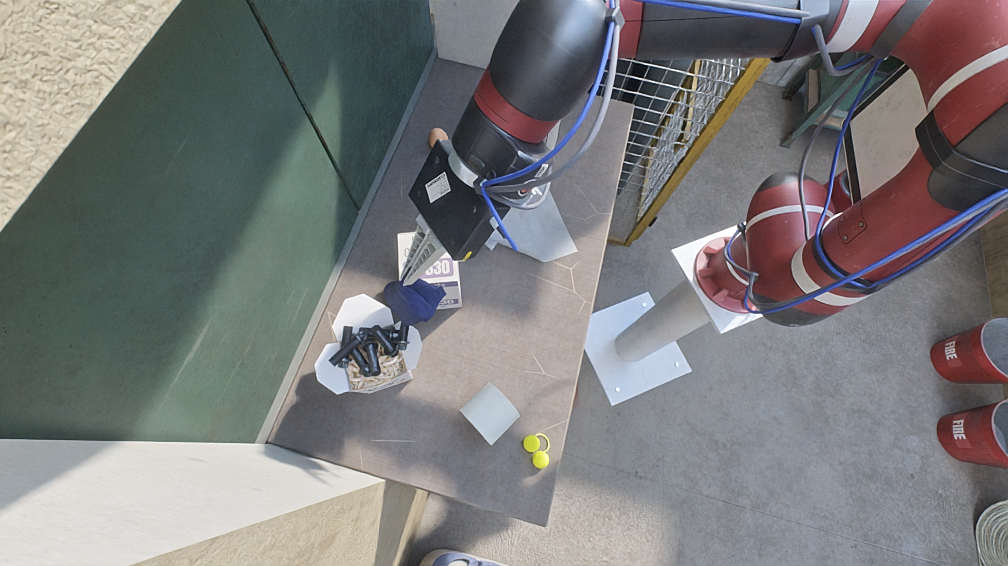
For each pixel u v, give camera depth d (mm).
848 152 731
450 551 1540
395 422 802
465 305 887
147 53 402
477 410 737
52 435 411
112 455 401
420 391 824
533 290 904
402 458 781
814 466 1720
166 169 454
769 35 433
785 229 714
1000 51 351
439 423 804
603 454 1709
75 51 132
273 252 678
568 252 936
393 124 1005
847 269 536
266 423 794
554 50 350
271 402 796
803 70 2254
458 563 1421
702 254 1095
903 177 428
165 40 416
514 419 756
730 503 1664
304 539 445
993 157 361
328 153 766
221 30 475
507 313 884
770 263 708
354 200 914
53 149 134
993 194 372
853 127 730
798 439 1755
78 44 133
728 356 1867
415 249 570
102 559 210
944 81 385
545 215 967
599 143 1043
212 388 622
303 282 794
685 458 1715
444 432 799
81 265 395
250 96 543
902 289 2008
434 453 786
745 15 410
